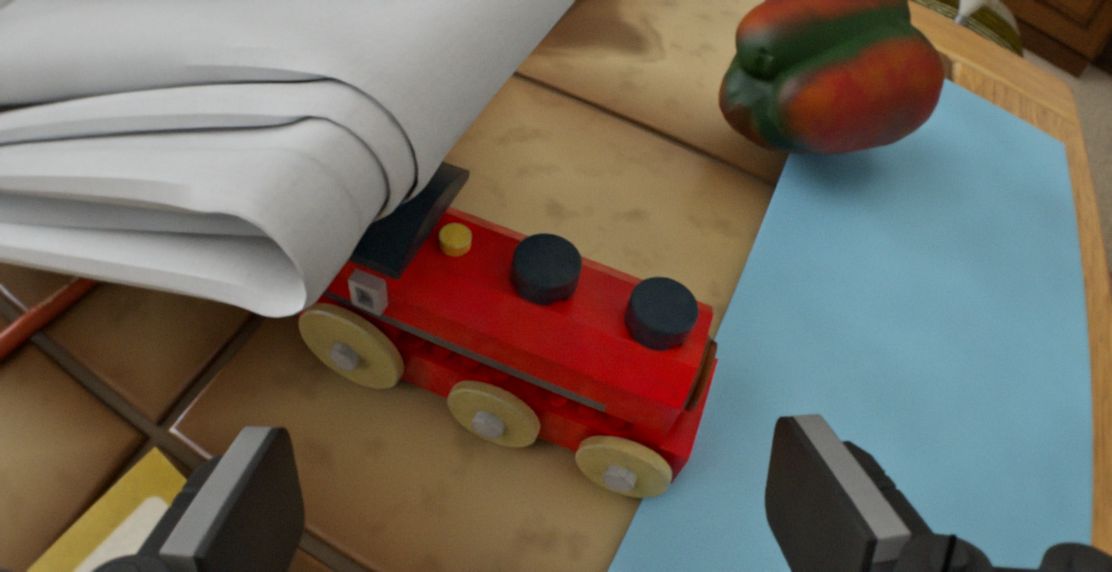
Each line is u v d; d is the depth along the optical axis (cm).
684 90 30.0
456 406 18.0
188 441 17.5
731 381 20.7
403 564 16.5
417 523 17.2
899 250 25.3
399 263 15.1
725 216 25.4
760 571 17.1
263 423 18.2
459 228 16.5
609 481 17.3
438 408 19.3
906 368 21.9
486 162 25.5
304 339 18.5
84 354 18.4
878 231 25.8
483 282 16.0
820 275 23.8
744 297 22.7
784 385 20.8
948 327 23.3
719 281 23.5
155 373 18.5
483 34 10.6
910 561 7.4
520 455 18.7
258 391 18.7
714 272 23.7
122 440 17.1
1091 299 26.0
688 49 32.2
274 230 7.7
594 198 25.0
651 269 23.4
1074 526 18.8
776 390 20.7
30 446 16.4
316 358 19.6
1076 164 32.7
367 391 19.3
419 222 15.4
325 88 9.0
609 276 16.6
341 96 8.9
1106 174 139.3
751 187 26.6
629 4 34.2
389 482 17.7
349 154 8.6
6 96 14.5
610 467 17.2
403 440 18.5
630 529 17.5
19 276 19.6
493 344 16.2
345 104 8.8
